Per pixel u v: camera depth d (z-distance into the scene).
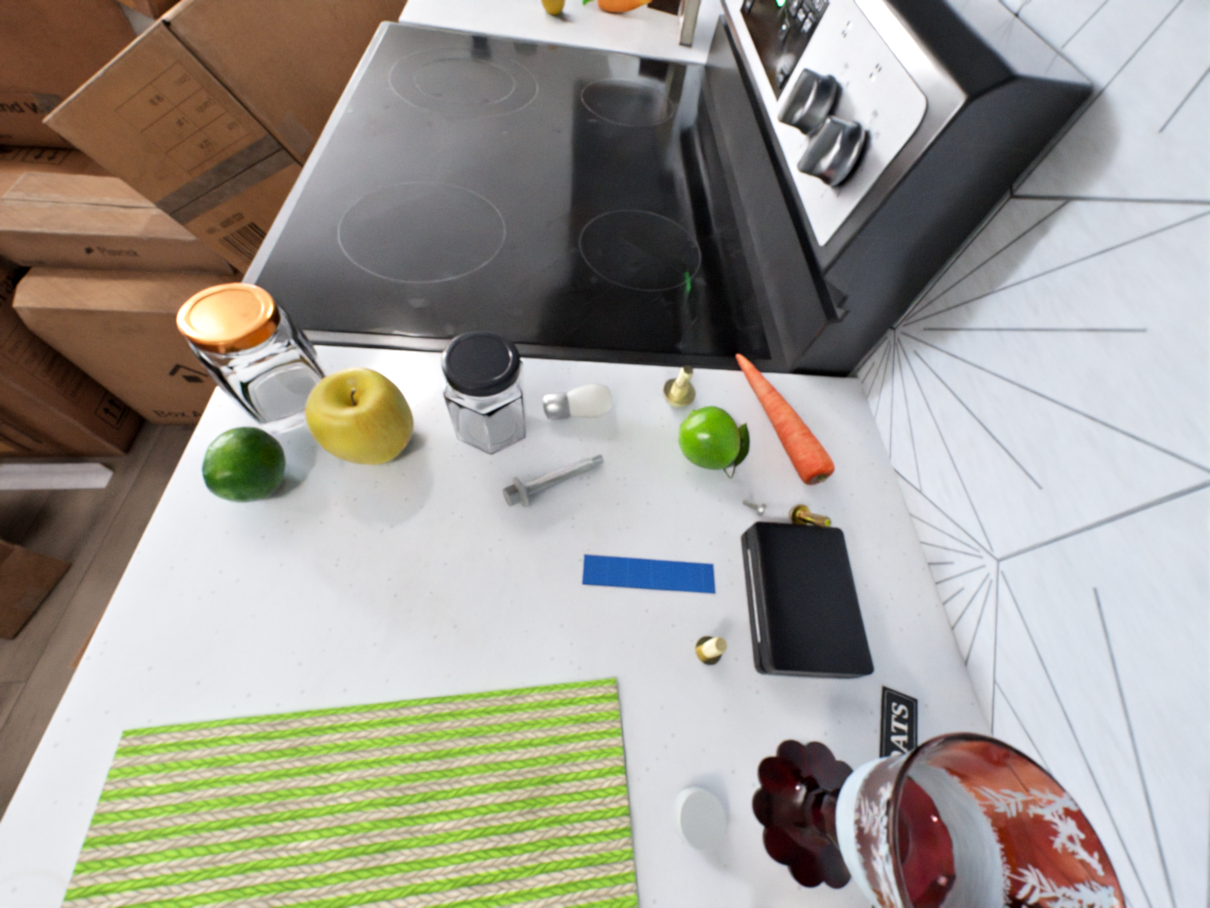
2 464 1.207
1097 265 0.295
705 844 0.287
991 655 0.356
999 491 0.355
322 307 0.483
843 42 0.417
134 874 0.261
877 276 0.412
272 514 0.372
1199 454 0.245
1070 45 0.316
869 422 0.496
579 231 0.597
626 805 0.304
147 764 0.285
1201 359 0.246
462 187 0.613
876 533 0.430
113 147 0.826
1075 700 0.298
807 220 0.438
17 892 0.254
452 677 0.331
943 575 0.403
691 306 0.553
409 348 0.475
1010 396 0.349
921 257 0.396
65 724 0.292
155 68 0.716
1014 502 0.343
